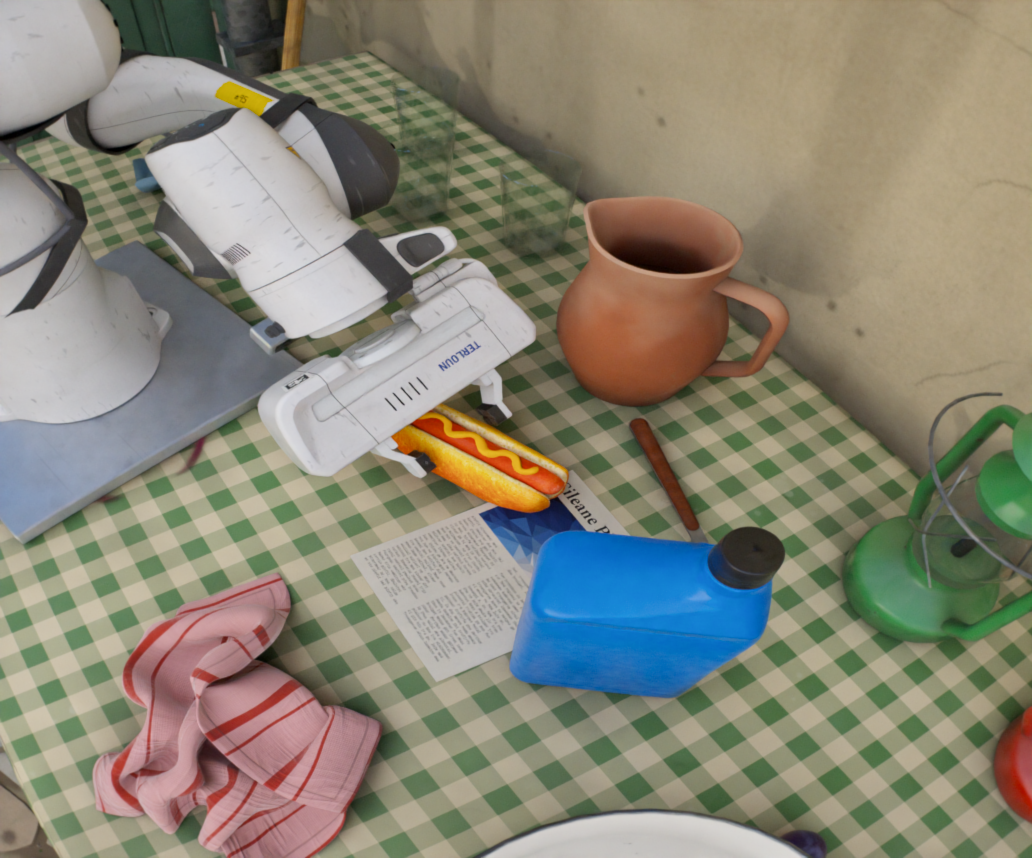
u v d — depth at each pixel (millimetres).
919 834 486
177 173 485
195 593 590
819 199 654
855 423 700
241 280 539
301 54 1427
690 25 647
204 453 665
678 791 510
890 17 487
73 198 542
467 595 596
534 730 536
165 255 811
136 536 616
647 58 718
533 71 880
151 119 656
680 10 644
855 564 586
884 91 533
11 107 423
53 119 476
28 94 421
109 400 662
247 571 602
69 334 596
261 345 640
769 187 694
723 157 720
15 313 553
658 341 602
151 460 647
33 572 593
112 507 631
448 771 517
